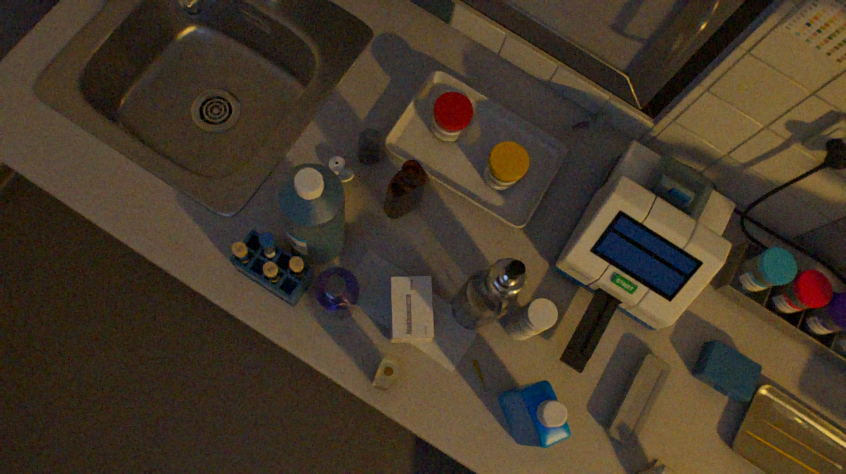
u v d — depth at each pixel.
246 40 1.191
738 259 1.029
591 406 0.972
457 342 0.972
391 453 1.775
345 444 1.767
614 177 0.969
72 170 0.972
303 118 1.038
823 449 0.996
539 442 0.818
